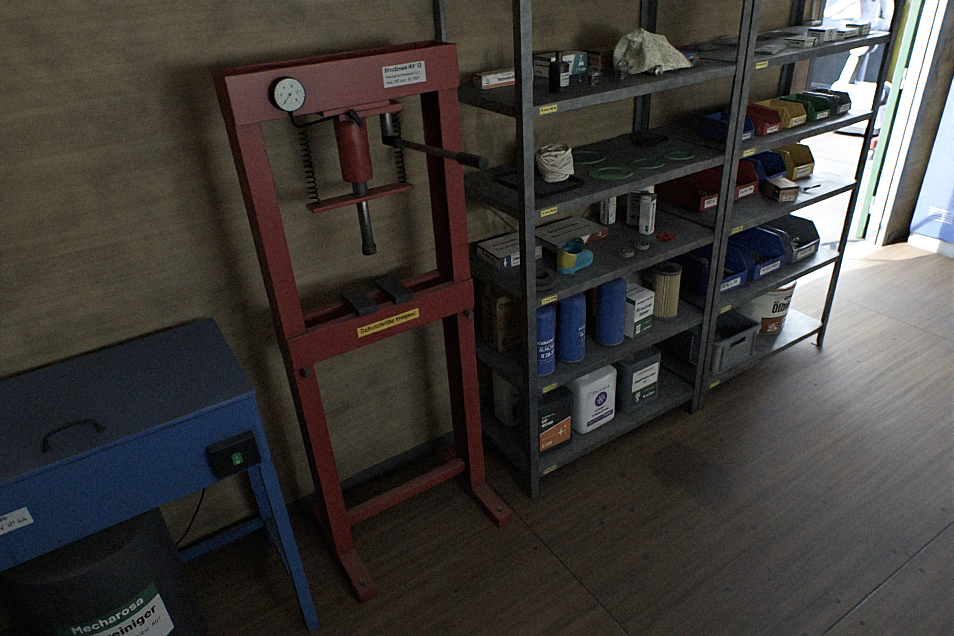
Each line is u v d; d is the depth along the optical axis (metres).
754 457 2.592
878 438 2.646
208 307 1.970
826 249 3.060
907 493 2.385
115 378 1.670
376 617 2.067
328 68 1.551
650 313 2.484
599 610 2.043
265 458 1.685
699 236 2.419
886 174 4.016
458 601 2.100
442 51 1.689
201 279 1.926
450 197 1.893
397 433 2.583
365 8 1.872
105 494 1.489
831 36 2.420
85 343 1.821
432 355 2.521
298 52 1.822
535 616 2.038
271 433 2.267
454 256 1.984
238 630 2.054
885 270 3.904
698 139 2.470
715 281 2.551
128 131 1.675
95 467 1.451
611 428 2.613
